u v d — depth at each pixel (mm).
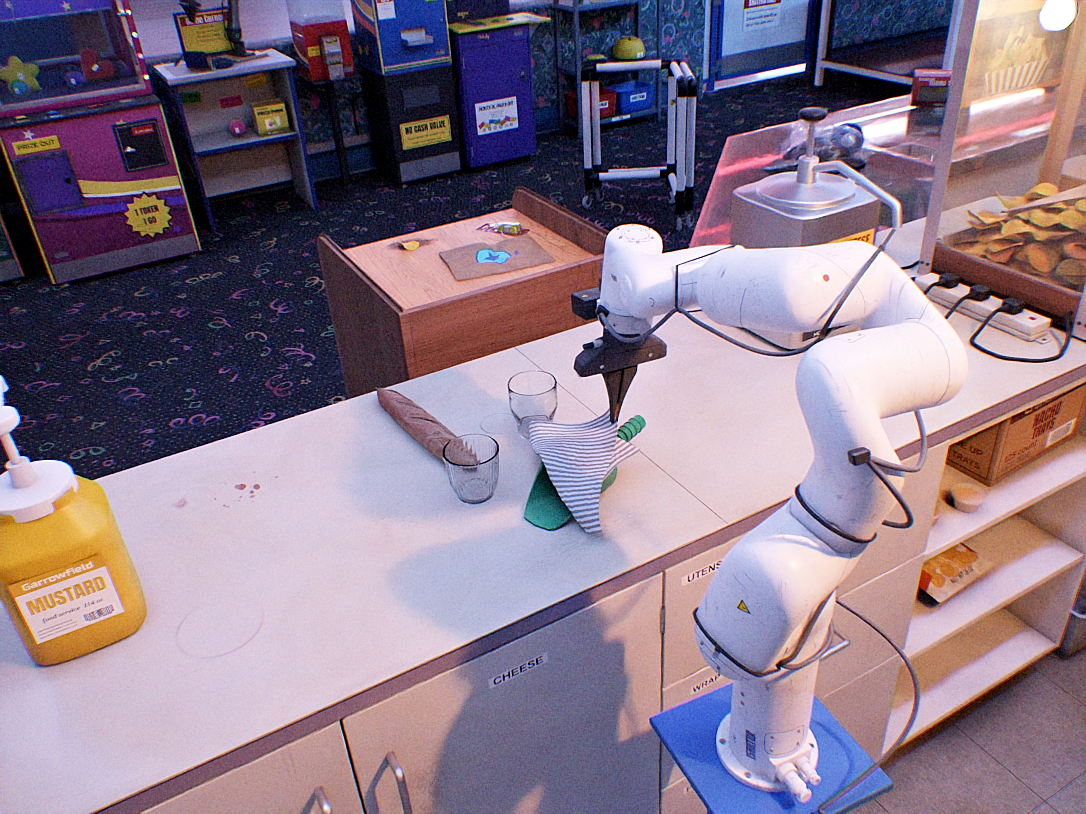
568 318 1961
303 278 4669
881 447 781
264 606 1181
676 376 1624
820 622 982
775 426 1468
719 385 1588
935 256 1869
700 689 1422
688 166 4762
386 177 6076
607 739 1354
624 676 1304
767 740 1067
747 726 1075
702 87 7309
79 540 1055
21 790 963
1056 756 2037
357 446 1492
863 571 1515
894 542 1524
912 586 1627
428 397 1613
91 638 1115
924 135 6157
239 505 1372
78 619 1094
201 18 5195
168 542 1306
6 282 4870
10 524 1030
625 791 1445
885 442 783
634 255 1115
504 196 5593
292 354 3947
